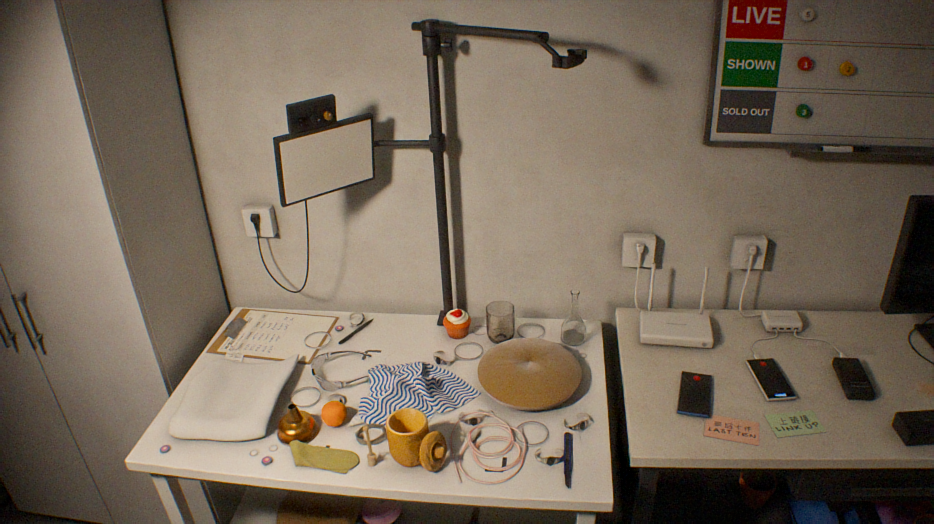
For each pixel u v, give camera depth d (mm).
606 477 1379
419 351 1798
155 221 1650
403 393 1590
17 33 1286
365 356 1785
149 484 1911
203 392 1600
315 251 1946
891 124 1568
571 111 1669
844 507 1717
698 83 1598
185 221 1798
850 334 1717
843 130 1591
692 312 1851
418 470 1420
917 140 1577
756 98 1584
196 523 1970
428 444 1388
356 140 1641
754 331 1756
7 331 1691
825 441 1382
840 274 1788
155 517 1987
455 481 1389
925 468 1362
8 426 1883
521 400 1547
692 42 1554
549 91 1652
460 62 1643
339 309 2032
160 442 1503
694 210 1753
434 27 1533
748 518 1864
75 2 1305
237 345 1838
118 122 1480
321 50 1666
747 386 1562
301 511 1916
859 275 1782
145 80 1579
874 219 1701
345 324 1923
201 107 1774
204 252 1907
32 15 1264
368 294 1994
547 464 1417
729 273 1827
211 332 1952
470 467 1423
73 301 1607
